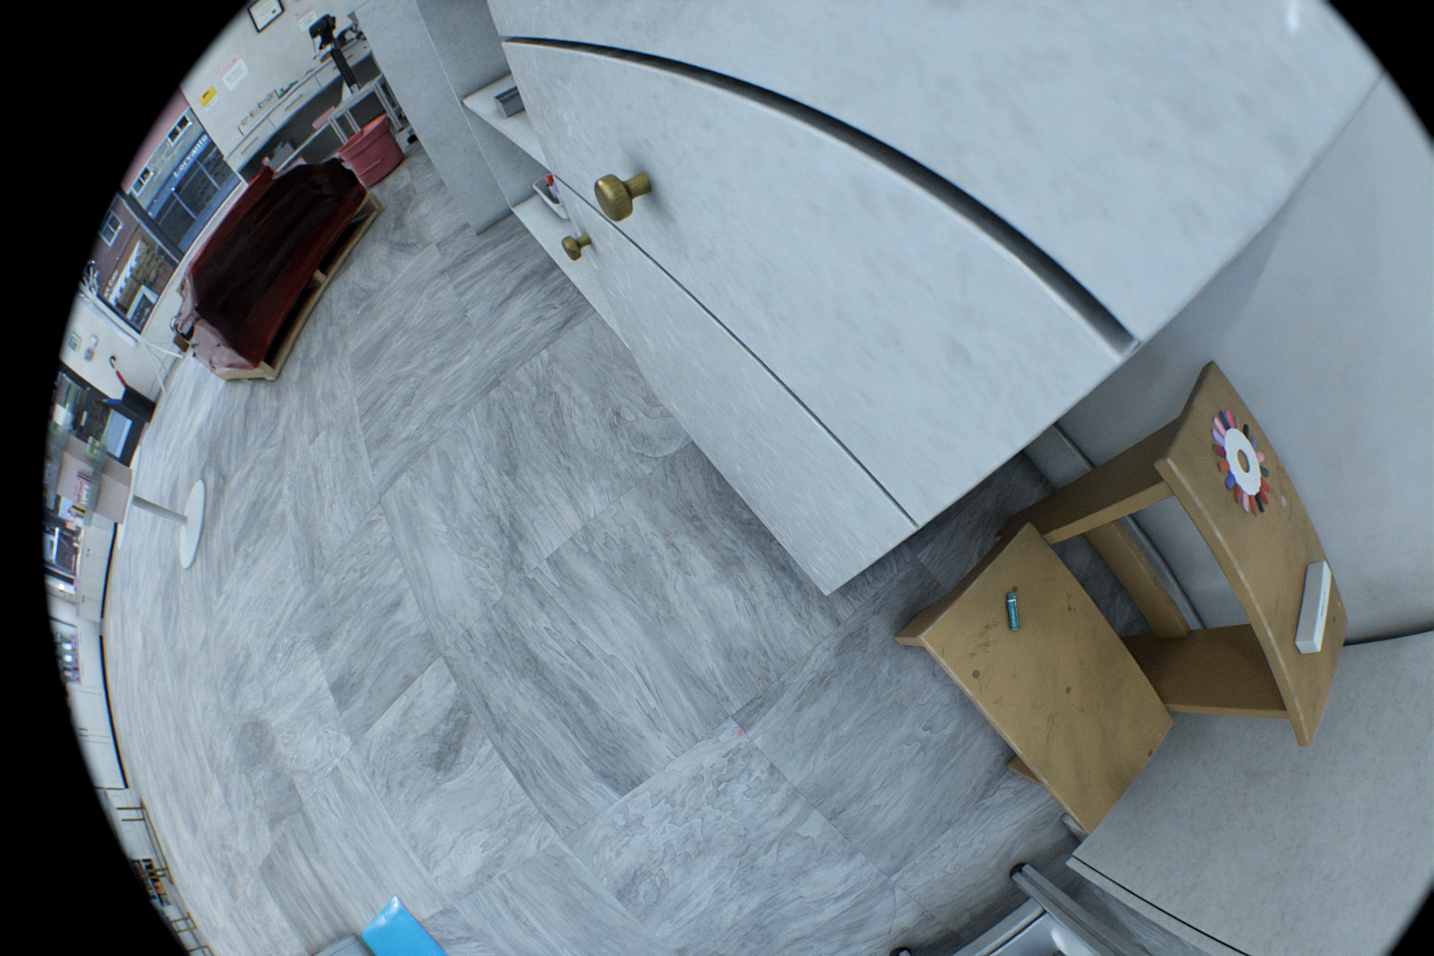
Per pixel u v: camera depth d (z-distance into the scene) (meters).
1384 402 0.154
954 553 0.751
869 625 0.715
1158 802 0.452
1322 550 0.249
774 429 0.310
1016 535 0.505
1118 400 0.550
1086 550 0.758
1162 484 0.300
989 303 0.095
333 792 0.543
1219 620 0.560
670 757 0.647
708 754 0.651
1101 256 0.062
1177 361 0.420
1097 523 0.404
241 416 0.807
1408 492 0.146
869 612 0.721
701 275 0.223
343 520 0.726
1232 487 0.261
